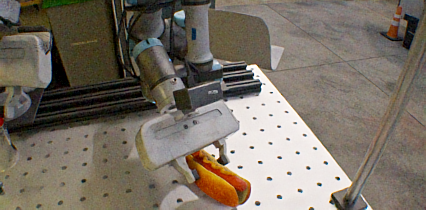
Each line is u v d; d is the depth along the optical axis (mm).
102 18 1905
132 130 739
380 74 2771
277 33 3547
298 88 2525
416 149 1880
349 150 1895
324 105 2321
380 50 3260
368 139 1982
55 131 727
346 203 542
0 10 353
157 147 452
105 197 580
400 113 404
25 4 2035
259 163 665
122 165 640
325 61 2962
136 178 611
